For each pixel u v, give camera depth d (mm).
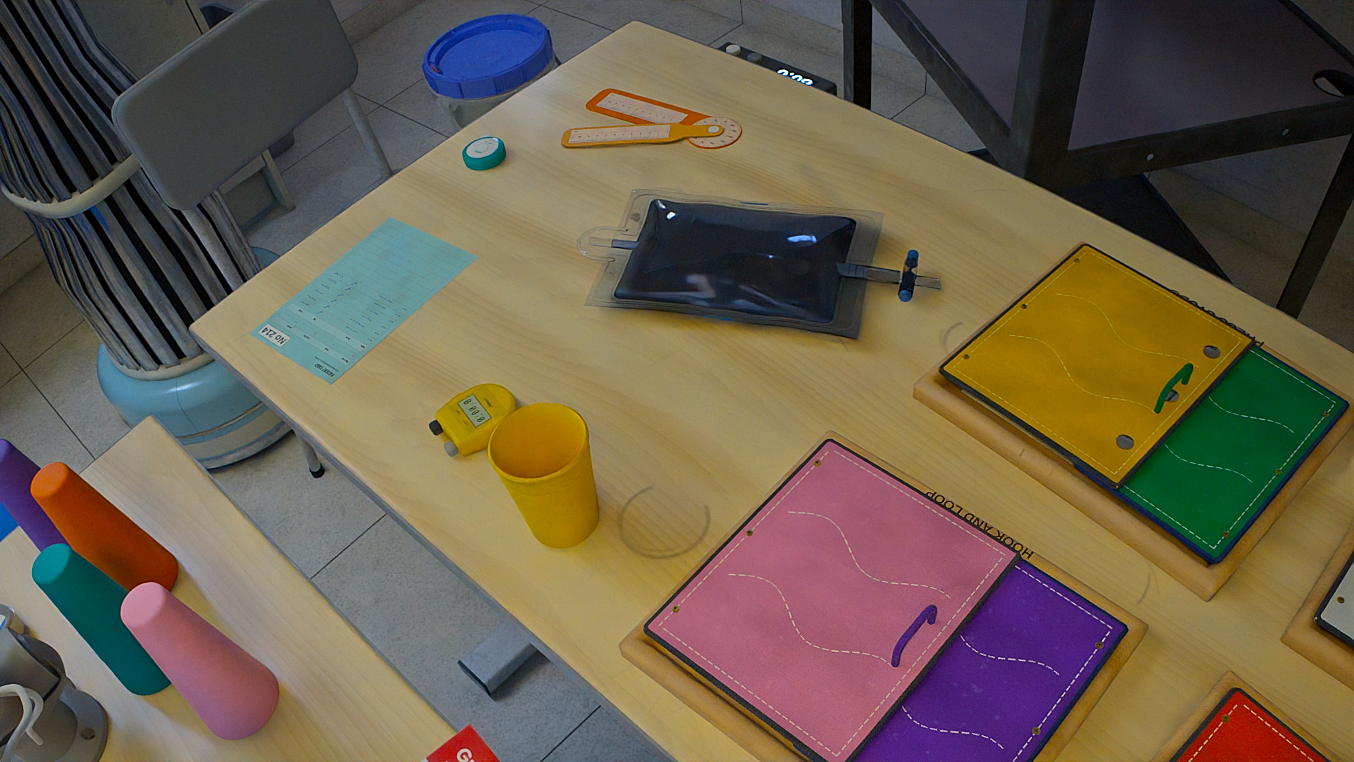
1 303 2547
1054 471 780
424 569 1863
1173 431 768
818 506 788
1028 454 792
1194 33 1247
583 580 829
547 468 843
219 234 1771
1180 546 747
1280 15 1244
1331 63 1181
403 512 893
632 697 774
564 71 1180
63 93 1444
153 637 761
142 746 903
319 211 2440
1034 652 709
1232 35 1235
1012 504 795
